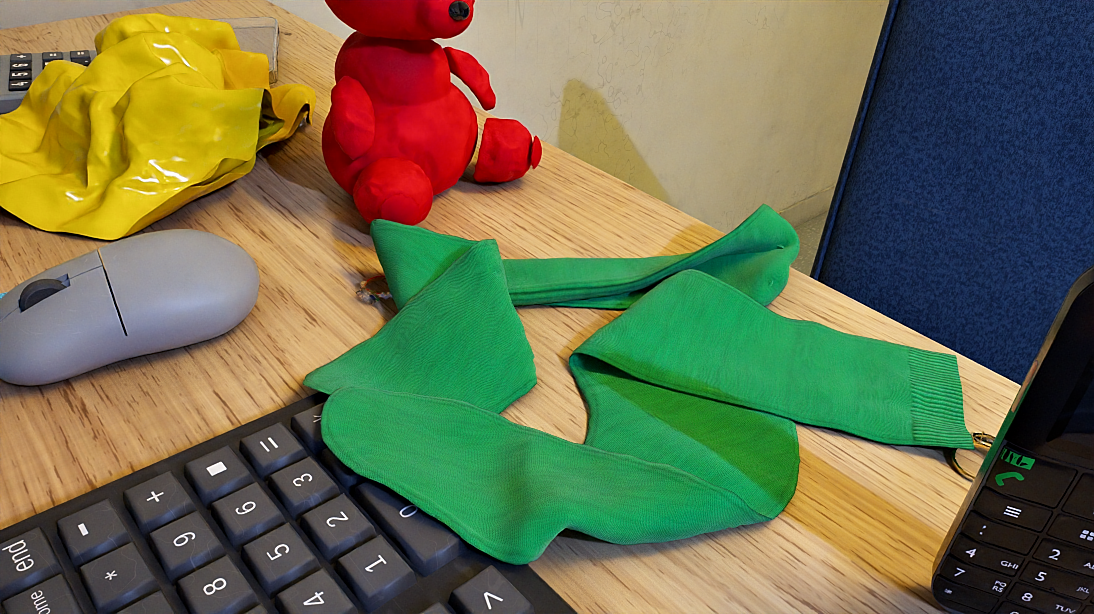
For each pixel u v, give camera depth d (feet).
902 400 1.054
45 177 1.405
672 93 4.647
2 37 2.229
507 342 1.071
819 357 1.120
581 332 1.175
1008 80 1.957
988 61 1.967
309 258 1.318
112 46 1.546
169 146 1.410
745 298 1.194
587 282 1.217
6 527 0.776
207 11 2.501
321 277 1.272
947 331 2.299
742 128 5.311
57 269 1.068
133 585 0.711
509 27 3.641
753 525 0.889
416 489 0.819
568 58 3.973
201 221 1.407
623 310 1.225
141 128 1.397
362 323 1.175
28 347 0.992
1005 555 0.725
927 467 0.971
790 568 0.843
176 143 1.416
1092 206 1.967
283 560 0.745
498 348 1.068
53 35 2.256
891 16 2.101
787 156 5.885
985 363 2.266
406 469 0.848
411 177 1.326
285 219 1.423
